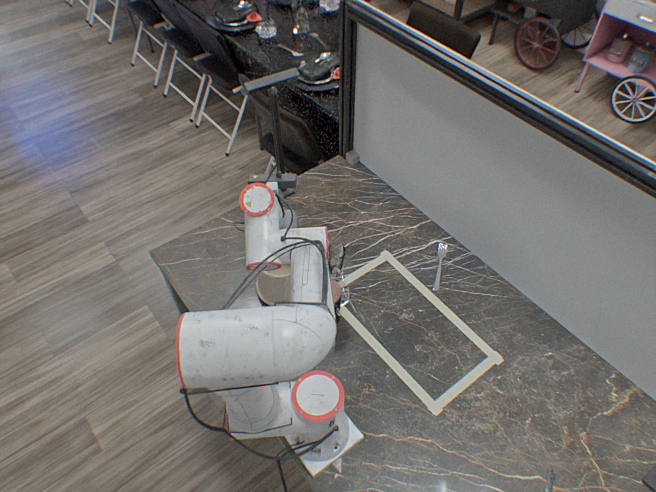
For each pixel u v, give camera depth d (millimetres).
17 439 2106
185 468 2024
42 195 3034
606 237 1227
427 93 1490
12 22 4418
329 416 1099
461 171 1531
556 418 1320
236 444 2082
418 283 1599
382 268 1639
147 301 2538
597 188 1183
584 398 1353
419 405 1345
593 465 1244
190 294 1582
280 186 1327
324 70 2449
